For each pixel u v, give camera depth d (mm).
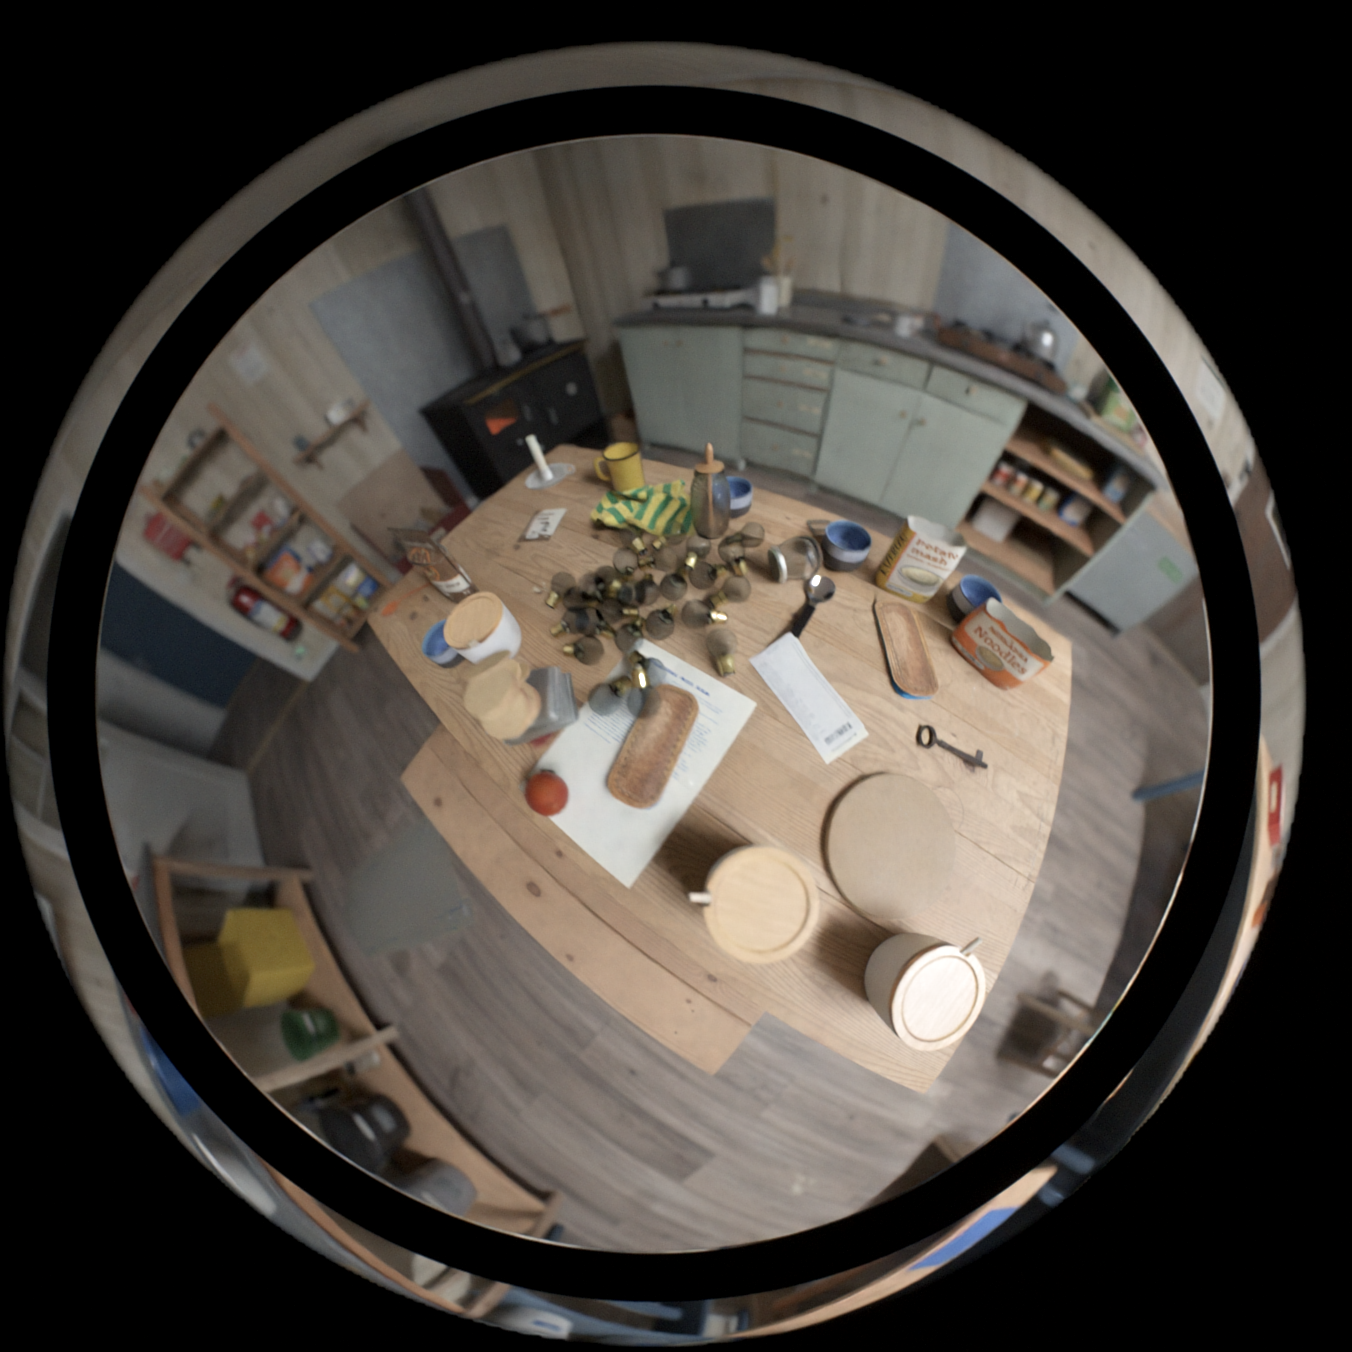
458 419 1349
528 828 707
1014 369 594
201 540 745
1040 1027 478
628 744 432
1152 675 823
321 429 1111
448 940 990
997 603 339
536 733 430
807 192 558
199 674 1642
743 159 489
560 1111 681
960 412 836
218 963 570
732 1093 664
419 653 587
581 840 396
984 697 377
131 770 634
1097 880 629
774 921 257
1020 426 870
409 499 1759
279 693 1804
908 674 401
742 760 408
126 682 960
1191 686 683
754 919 260
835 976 284
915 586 430
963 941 263
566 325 1783
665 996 522
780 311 1017
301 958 829
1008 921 255
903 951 237
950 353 680
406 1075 673
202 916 695
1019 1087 385
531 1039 812
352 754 1422
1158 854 525
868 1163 427
